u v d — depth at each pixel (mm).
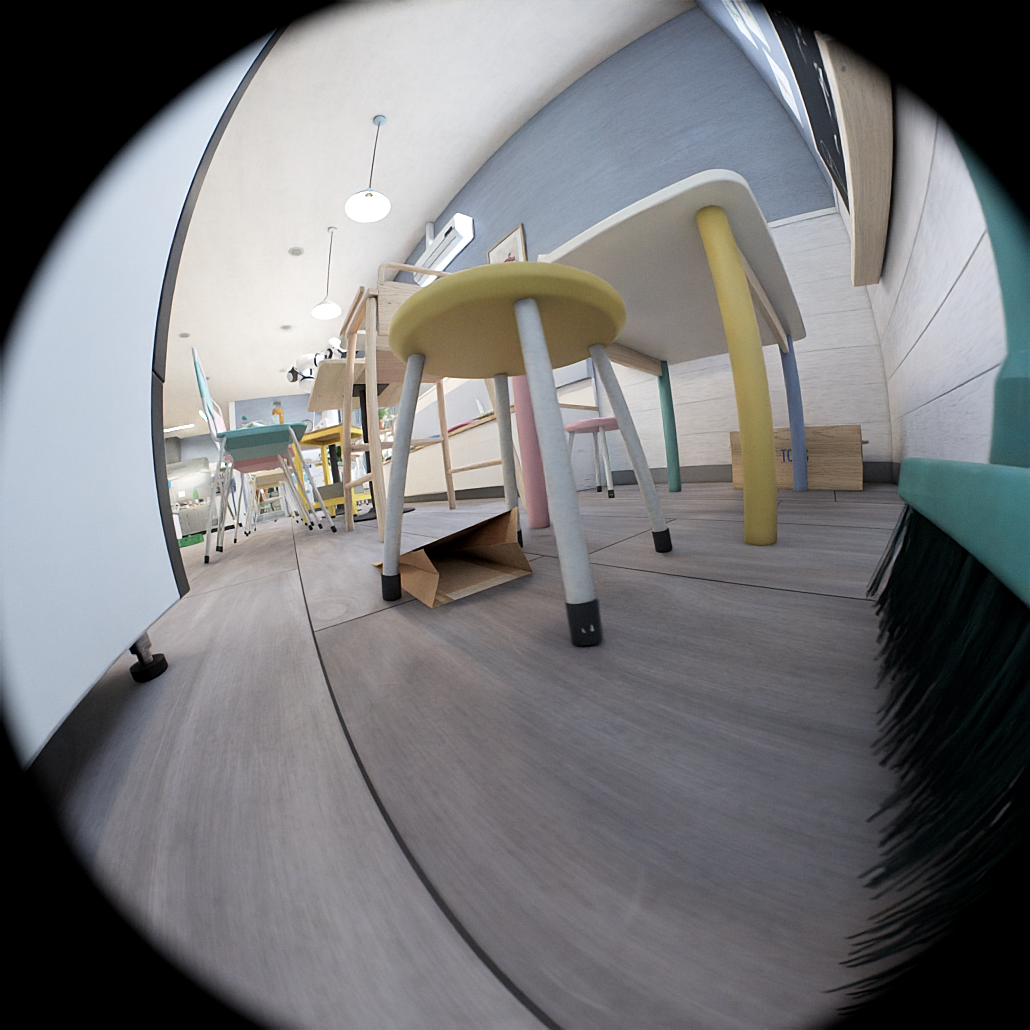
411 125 1258
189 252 1466
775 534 372
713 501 802
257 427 930
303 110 764
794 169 652
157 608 151
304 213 1820
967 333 192
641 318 690
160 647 208
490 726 144
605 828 84
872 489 731
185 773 81
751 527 381
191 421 5615
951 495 69
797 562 295
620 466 1765
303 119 841
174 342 2638
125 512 124
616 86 900
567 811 93
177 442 6091
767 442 347
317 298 3363
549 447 217
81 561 70
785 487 906
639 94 860
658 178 1079
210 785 81
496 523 419
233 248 1782
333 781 103
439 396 1272
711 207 284
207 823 62
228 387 4882
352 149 1315
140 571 136
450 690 175
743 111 620
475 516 1059
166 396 3878
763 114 575
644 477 382
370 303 759
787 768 88
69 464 63
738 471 1014
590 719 143
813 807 68
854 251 427
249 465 1277
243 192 1217
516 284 210
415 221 2493
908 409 565
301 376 1898
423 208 2319
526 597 313
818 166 577
